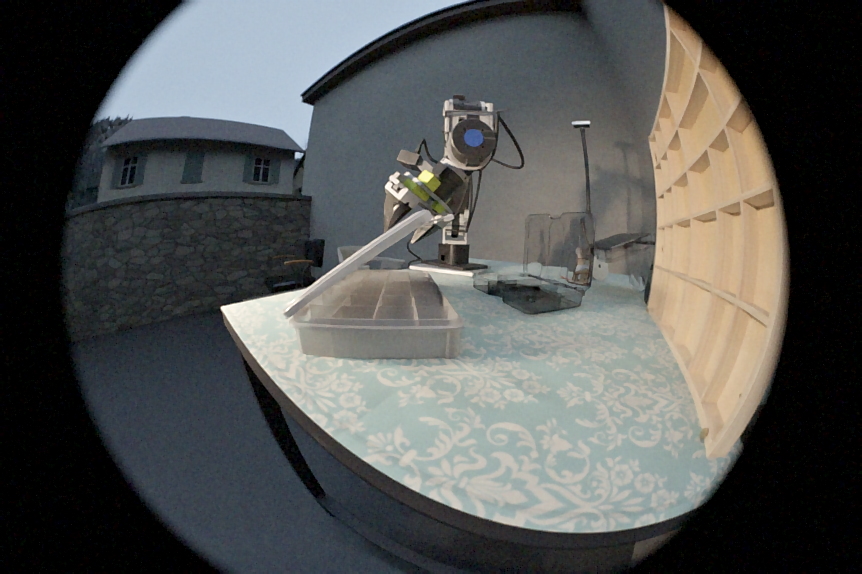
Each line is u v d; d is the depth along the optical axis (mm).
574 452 77
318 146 2986
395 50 1962
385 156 2261
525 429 104
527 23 1074
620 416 91
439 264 713
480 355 200
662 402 83
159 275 1351
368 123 2346
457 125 256
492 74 1466
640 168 982
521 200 1590
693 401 62
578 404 116
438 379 163
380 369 173
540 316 301
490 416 120
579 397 123
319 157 2984
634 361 149
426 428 111
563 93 1189
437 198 354
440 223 438
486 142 259
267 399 298
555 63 1123
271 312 277
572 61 1027
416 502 71
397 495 78
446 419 119
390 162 2233
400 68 1974
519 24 1123
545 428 102
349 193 2651
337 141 2705
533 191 1525
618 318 269
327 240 3029
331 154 2803
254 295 2590
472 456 89
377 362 184
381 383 154
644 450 55
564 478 63
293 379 144
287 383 137
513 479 71
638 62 426
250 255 2489
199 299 1874
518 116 1455
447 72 1690
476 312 322
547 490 59
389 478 77
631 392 110
